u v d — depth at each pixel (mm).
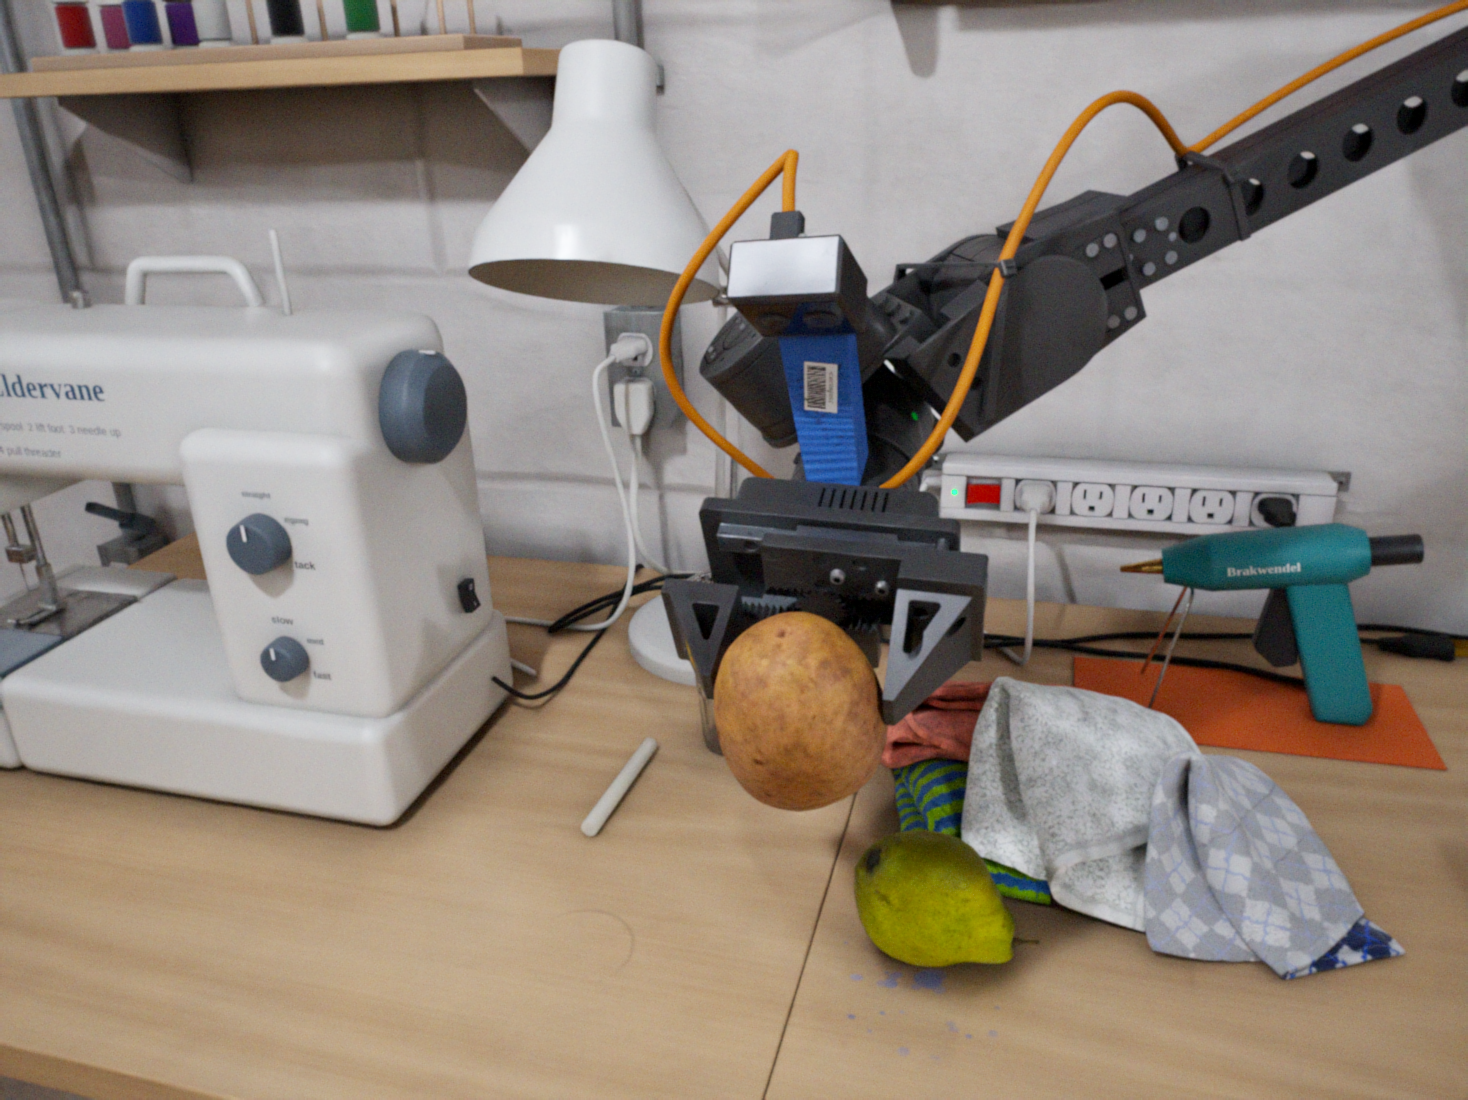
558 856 676
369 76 817
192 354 639
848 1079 518
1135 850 616
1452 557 902
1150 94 837
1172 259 497
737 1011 558
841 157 915
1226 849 595
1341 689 761
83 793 756
